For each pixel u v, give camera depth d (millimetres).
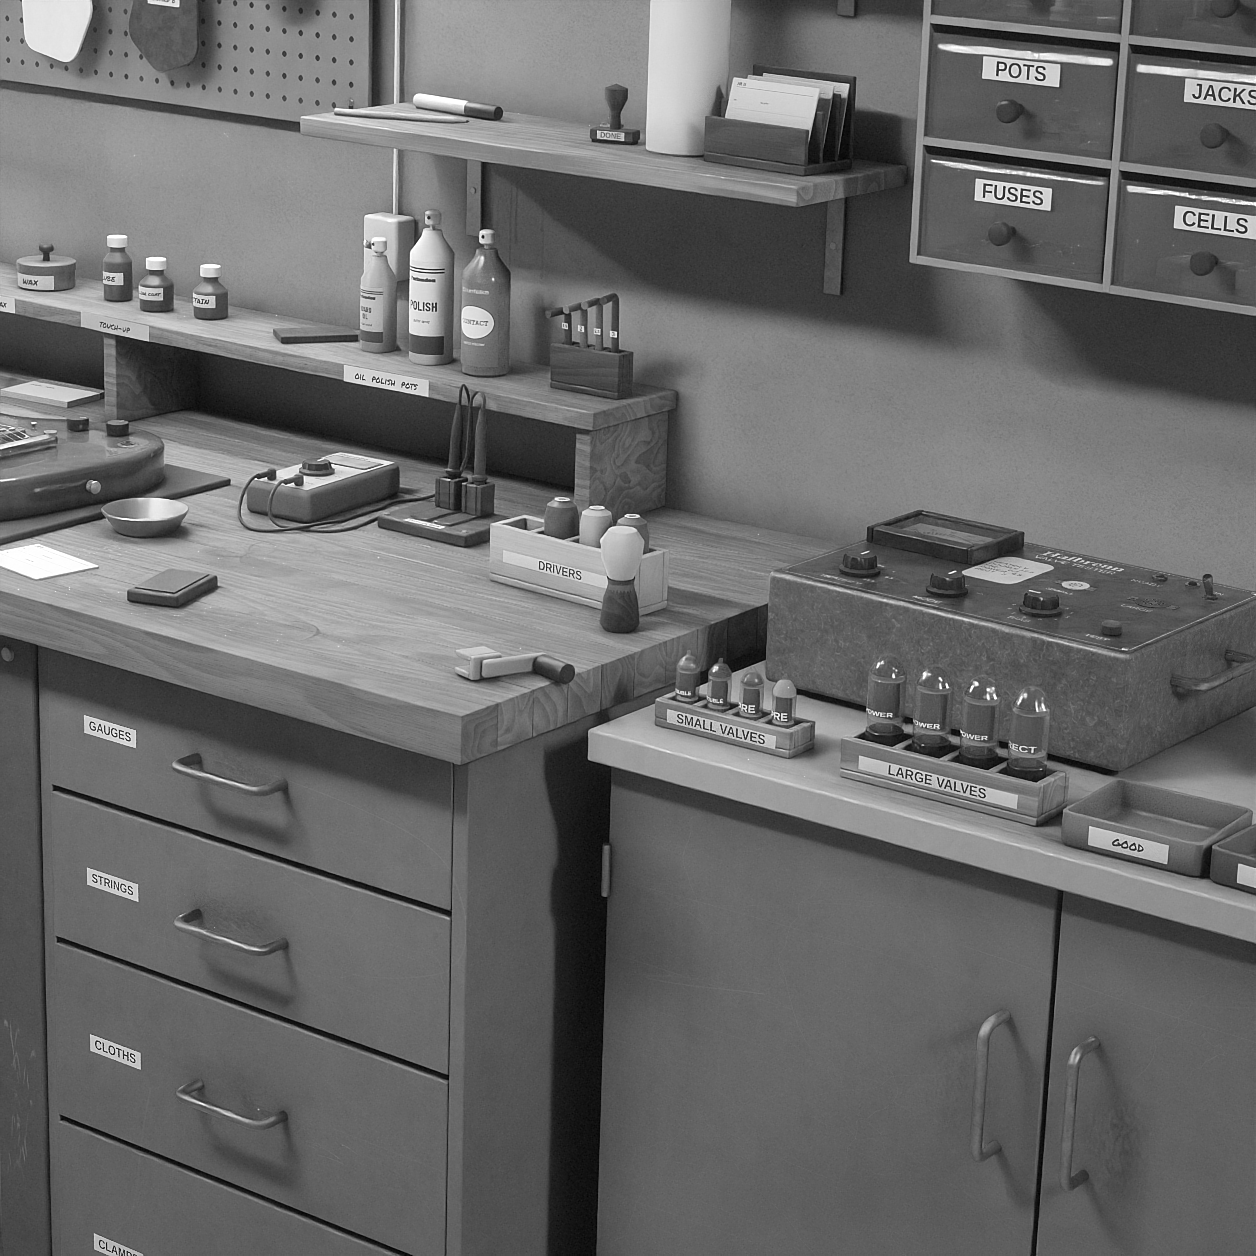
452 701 2777
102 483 3342
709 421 3387
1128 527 3112
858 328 3249
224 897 3029
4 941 3231
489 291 3400
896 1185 2770
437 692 2800
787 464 3338
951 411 3205
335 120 3349
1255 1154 2548
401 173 3567
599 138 3251
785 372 3315
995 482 3192
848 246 3235
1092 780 2753
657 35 3157
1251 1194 2558
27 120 3904
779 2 3222
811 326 3283
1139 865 2558
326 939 2959
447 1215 2944
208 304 3668
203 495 3428
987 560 2991
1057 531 3161
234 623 2980
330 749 2903
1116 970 2589
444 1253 2956
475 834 2835
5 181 3951
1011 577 2937
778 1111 2832
